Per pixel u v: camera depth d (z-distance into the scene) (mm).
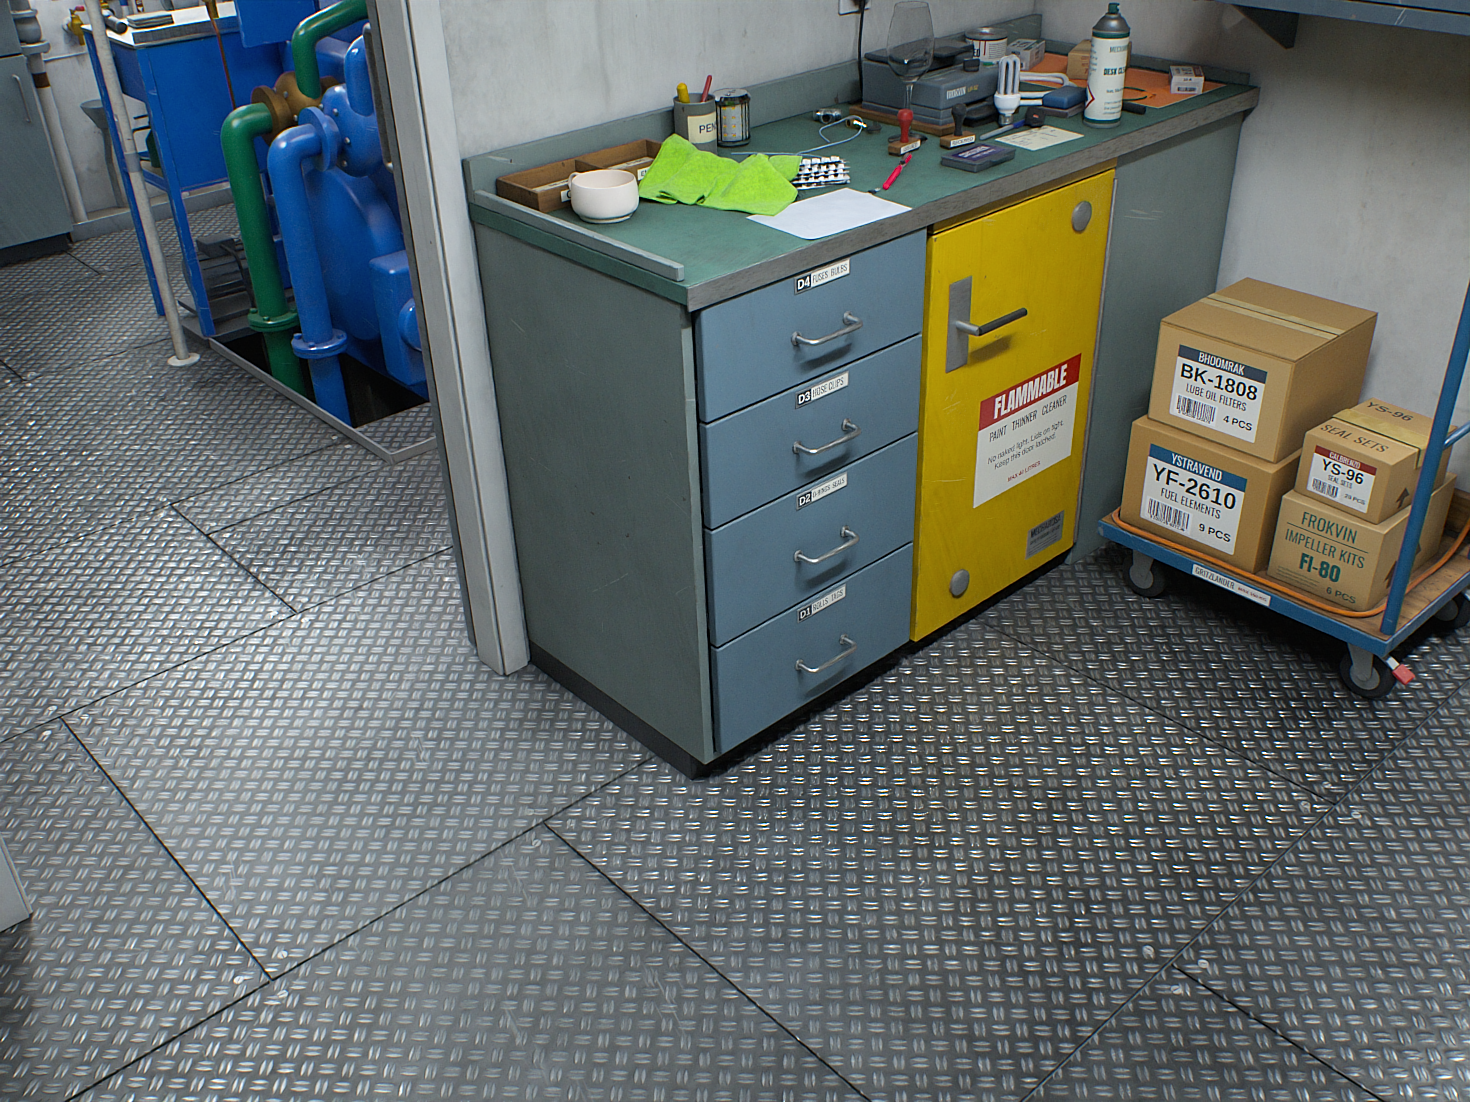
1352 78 2580
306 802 2407
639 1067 1922
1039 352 2569
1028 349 2541
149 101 3761
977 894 2176
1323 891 2159
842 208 2157
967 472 2557
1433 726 2486
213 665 2759
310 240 3553
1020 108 2627
